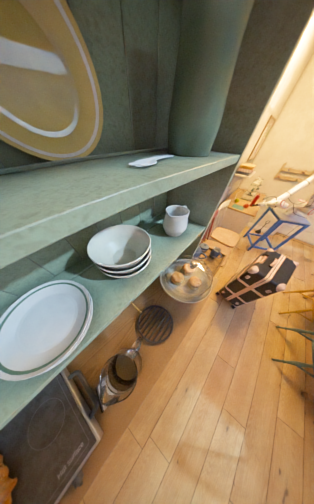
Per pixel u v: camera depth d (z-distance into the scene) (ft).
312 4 0.477
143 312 1.902
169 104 0.960
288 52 0.578
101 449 1.041
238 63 0.692
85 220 0.288
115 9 0.495
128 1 0.506
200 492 2.088
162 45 0.694
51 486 0.842
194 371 3.341
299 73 3.669
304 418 2.706
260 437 2.529
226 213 5.656
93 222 0.309
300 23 0.516
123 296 0.974
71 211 0.252
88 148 0.653
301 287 5.214
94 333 0.789
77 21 0.448
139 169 0.494
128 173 0.447
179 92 0.575
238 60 0.685
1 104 0.413
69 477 0.871
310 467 2.250
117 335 1.704
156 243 1.414
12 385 0.603
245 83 0.725
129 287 1.030
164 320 1.855
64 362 0.680
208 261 3.217
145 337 1.650
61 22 0.405
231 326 4.157
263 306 4.637
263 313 4.454
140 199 0.391
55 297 0.894
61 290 0.922
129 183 0.363
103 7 0.470
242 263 6.156
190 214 1.704
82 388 1.320
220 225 6.259
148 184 0.379
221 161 0.731
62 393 1.196
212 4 0.376
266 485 2.129
